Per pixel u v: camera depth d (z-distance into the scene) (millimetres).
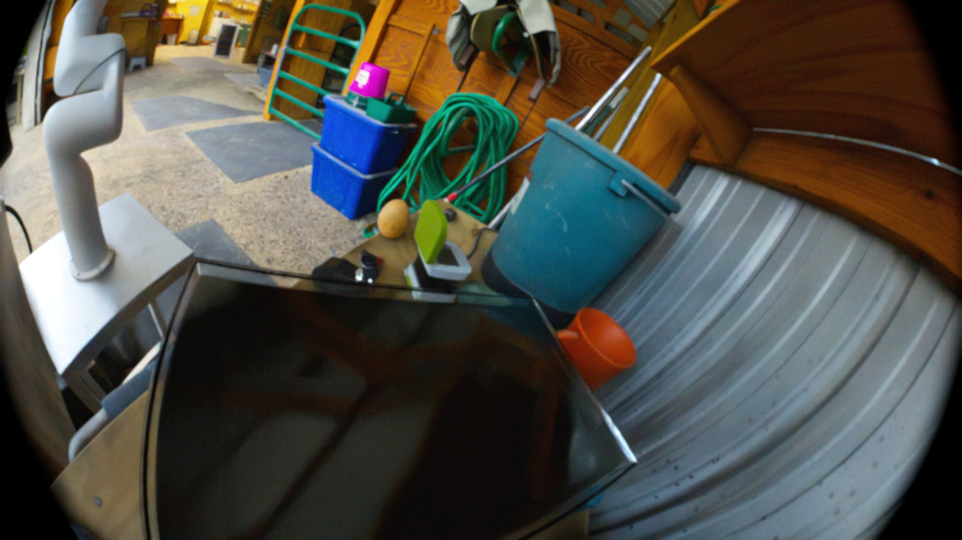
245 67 4270
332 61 6298
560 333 369
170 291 845
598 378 360
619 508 281
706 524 149
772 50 162
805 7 77
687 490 218
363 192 1908
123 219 322
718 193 494
